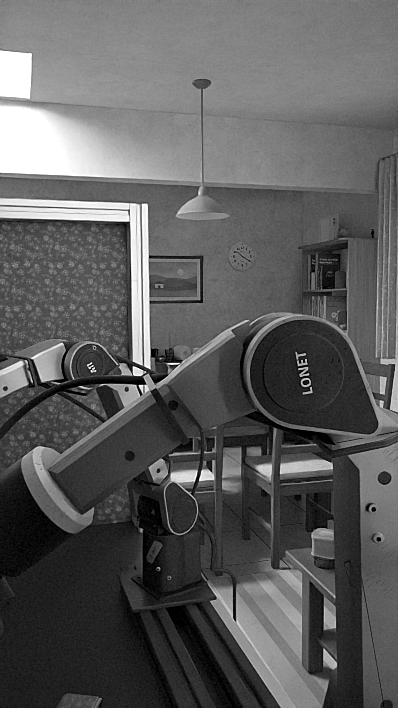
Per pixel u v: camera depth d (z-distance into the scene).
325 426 0.331
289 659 2.262
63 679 0.793
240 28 2.827
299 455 3.414
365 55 3.150
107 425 0.358
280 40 2.960
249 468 3.299
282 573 2.978
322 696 2.048
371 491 0.354
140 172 4.037
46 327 1.284
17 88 3.729
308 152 4.355
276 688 0.776
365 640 0.361
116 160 3.988
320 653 2.173
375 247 4.690
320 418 0.331
